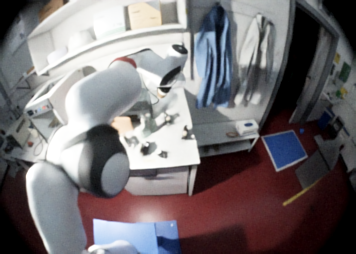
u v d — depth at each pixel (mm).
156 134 867
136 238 427
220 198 1324
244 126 1405
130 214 1232
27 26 244
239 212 1161
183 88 1259
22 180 1220
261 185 1338
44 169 116
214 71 1032
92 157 145
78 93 165
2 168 1002
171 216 1224
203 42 877
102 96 193
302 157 1450
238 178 1466
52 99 488
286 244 646
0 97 494
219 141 1438
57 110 537
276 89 1271
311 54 2035
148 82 614
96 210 1218
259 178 1410
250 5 618
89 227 1029
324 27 464
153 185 1067
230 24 749
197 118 1564
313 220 677
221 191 1383
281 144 1707
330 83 1032
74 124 180
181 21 585
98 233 416
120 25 618
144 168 708
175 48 420
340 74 834
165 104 1075
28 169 1032
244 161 1619
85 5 464
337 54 604
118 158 174
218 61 1022
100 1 523
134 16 548
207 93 1269
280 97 2629
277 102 2482
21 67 608
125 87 236
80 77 764
